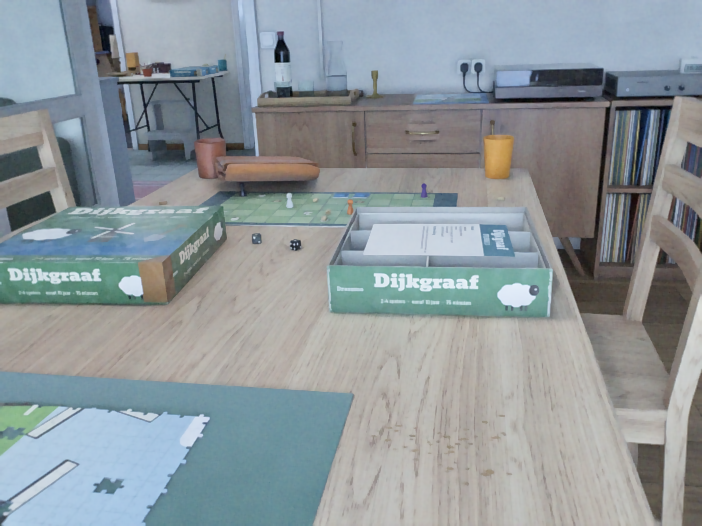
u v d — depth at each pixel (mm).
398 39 3072
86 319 881
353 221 1077
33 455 594
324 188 1529
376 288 852
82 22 3351
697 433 1810
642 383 1222
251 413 647
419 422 626
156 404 669
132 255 928
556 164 2716
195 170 1780
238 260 1080
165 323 859
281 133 2878
